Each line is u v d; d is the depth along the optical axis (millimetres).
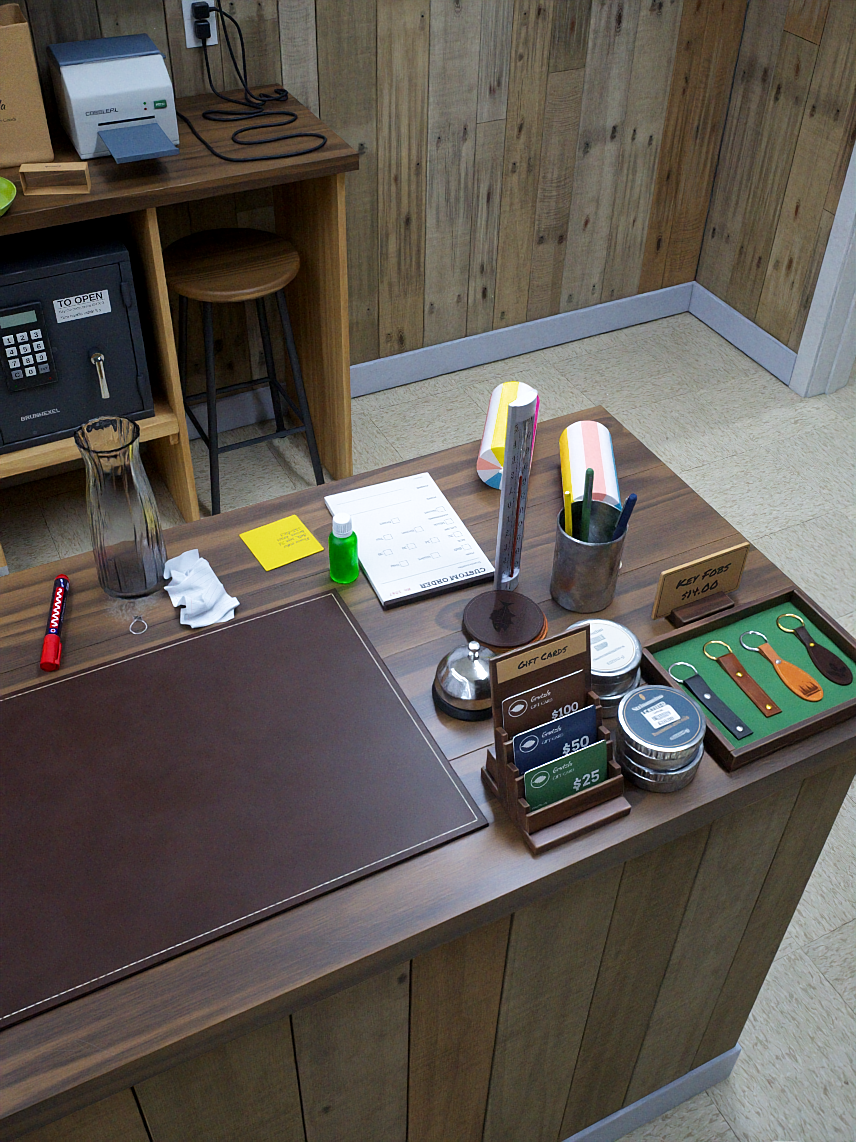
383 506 1408
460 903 1006
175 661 1210
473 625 1252
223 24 2373
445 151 2909
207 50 2482
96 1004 929
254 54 2536
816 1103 1787
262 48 2536
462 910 1001
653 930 1306
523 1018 1285
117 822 1056
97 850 1033
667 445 3107
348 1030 1104
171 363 2433
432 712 1171
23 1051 898
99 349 2364
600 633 1172
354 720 1154
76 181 2173
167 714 1155
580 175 3152
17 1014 916
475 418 3184
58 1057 895
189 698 1172
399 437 3109
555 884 1048
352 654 1223
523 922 1132
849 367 3300
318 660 1215
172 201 2183
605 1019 1413
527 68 2871
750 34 3084
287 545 1360
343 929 985
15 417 2377
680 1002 1501
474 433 3130
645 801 1093
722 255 3454
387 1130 1309
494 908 1021
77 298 2280
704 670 1214
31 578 1309
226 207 2727
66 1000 926
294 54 2577
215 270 2512
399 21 2643
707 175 3364
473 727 1157
